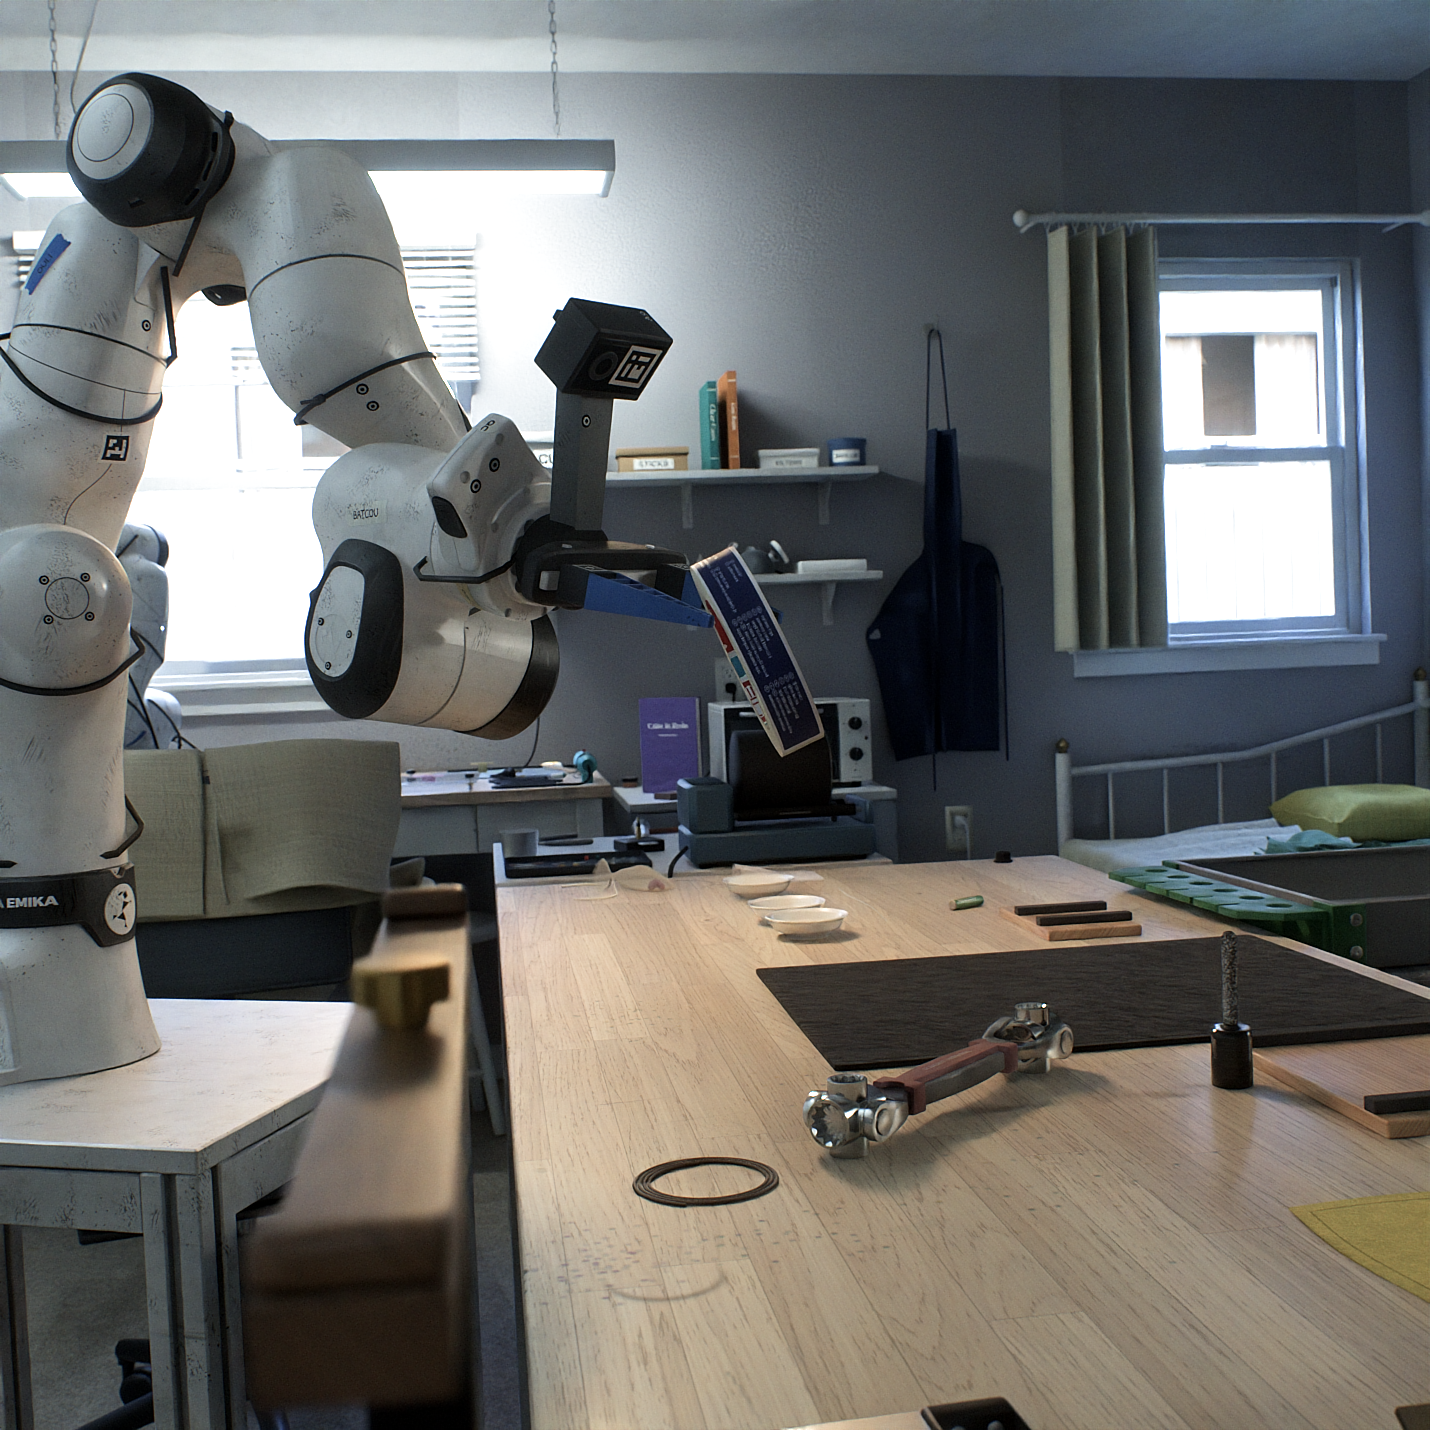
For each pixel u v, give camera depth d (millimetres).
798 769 2176
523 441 1007
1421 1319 682
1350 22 3962
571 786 3515
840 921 1617
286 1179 1103
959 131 4248
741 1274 765
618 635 4168
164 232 1182
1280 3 3824
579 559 976
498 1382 2421
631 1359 678
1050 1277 746
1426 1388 620
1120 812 4357
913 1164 915
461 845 3521
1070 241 4190
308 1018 1353
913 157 4234
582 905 1885
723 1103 1052
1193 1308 705
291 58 3942
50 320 1206
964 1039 1175
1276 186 4366
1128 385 4104
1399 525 4439
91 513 1267
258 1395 147
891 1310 717
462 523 992
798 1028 1247
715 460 4012
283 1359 147
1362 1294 711
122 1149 1012
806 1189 881
